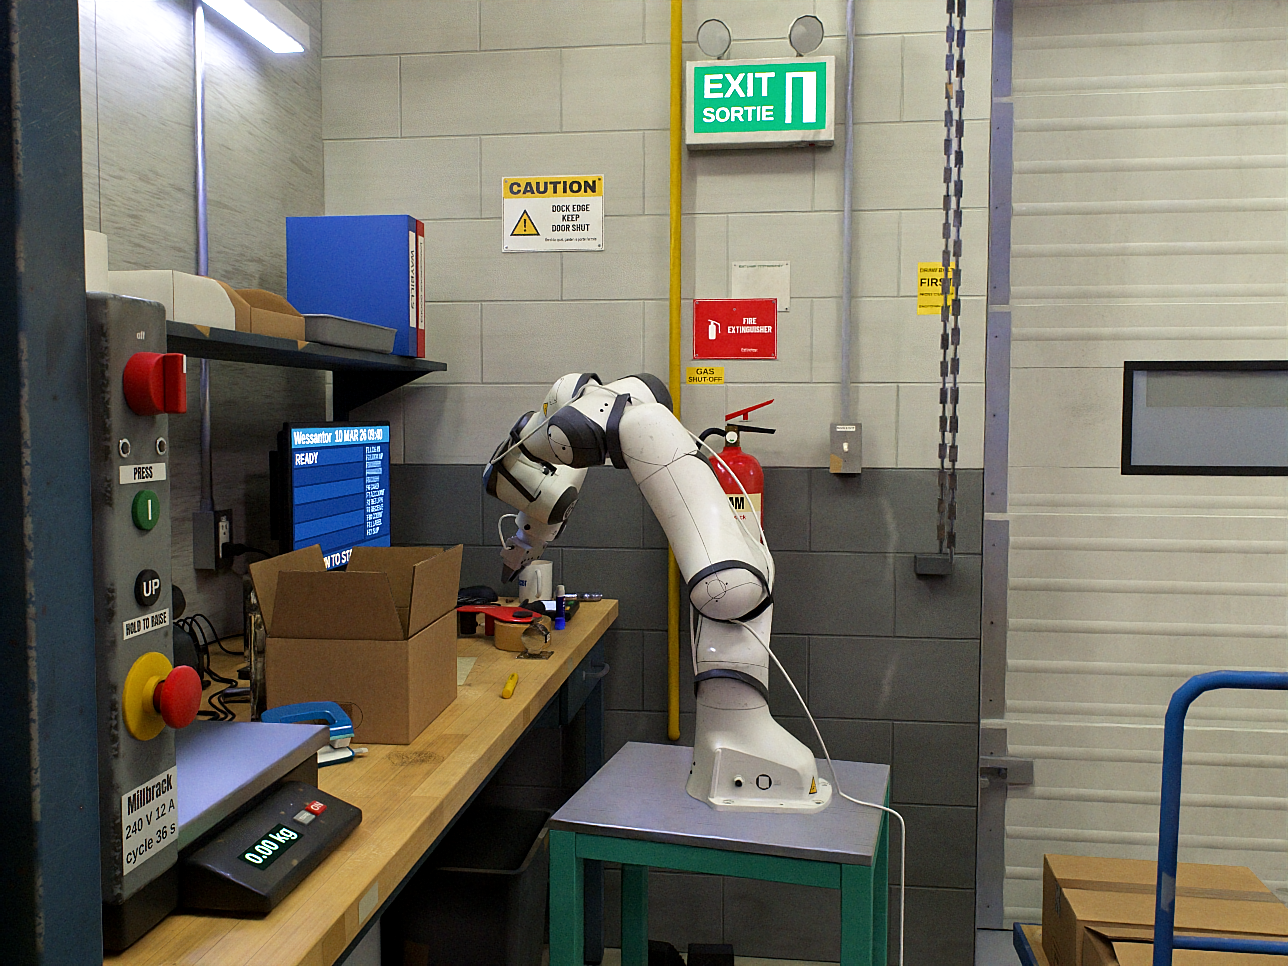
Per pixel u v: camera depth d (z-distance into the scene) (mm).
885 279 2538
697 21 2560
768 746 1622
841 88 2527
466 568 2705
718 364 2598
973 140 2496
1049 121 2749
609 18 2586
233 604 2276
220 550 2127
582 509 2660
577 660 2108
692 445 1665
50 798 623
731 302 2583
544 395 2656
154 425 705
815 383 2572
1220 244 2714
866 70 2518
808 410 2577
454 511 2701
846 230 2521
